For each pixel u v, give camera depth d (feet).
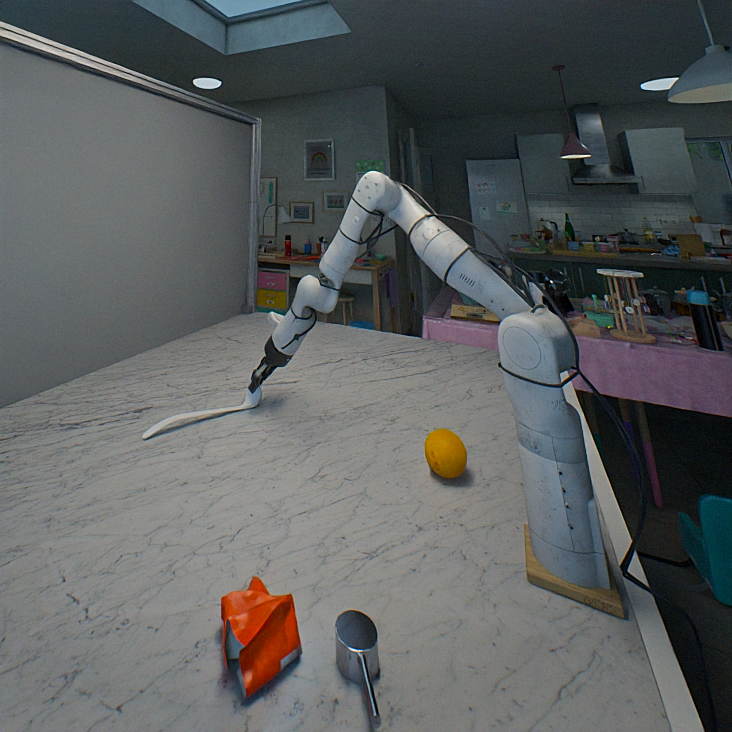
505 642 1.643
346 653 1.524
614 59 11.881
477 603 1.804
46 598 1.792
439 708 1.422
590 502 1.931
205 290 5.859
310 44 11.176
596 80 13.813
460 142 19.264
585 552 1.874
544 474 1.996
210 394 3.746
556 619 1.739
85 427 3.160
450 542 2.131
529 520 2.045
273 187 15.585
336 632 1.579
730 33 10.035
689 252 9.878
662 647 1.644
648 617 1.765
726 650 3.942
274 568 1.960
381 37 10.634
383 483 2.578
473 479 2.632
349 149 14.651
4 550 2.034
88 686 1.469
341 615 1.644
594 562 1.867
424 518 2.293
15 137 3.800
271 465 2.737
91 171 4.463
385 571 1.954
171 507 2.342
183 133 5.857
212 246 6.117
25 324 3.677
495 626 1.706
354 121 14.830
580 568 1.861
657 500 5.866
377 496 2.461
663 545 5.173
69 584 1.859
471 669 1.545
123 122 4.931
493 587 1.882
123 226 4.745
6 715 1.382
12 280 3.626
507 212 15.856
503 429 3.237
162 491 2.471
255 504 2.378
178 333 5.297
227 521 2.246
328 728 1.362
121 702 1.423
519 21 9.596
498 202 16.079
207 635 1.650
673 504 5.904
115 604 1.771
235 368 4.353
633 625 1.720
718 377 4.747
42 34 10.825
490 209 16.146
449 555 2.051
